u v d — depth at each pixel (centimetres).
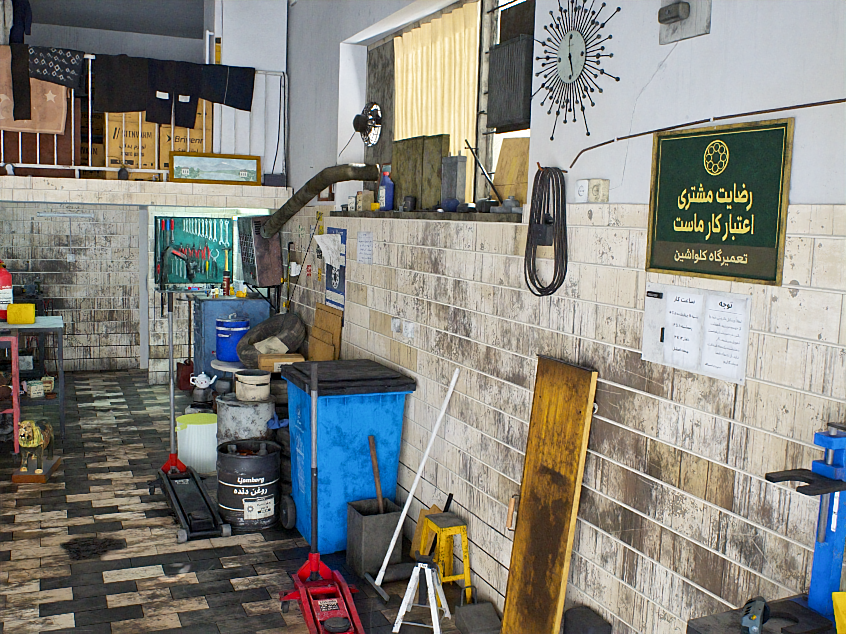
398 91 536.3
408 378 463.2
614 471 306.2
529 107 395.1
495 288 385.5
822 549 209.1
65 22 880.2
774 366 236.8
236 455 490.7
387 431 461.5
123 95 640.0
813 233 223.4
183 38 948.3
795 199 231.1
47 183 622.5
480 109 440.0
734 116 249.9
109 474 584.6
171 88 654.8
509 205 376.1
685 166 267.8
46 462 587.0
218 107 683.0
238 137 692.7
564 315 334.3
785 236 231.5
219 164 678.3
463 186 439.3
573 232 327.4
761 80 241.0
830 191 220.3
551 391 329.2
